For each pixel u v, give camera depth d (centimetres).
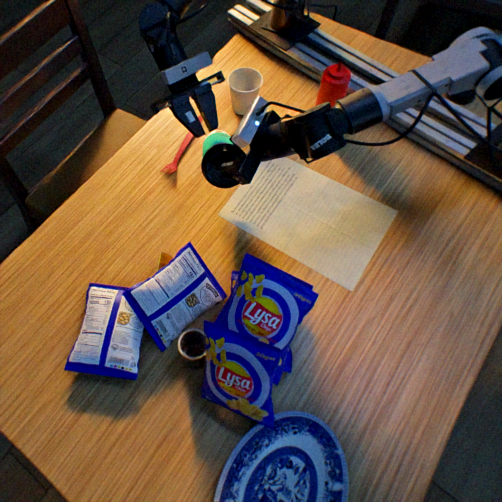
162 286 98.0
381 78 127.7
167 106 100.5
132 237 111.7
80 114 232.0
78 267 108.5
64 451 90.6
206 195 116.6
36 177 214.3
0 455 160.5
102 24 263.8
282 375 95.2
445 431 90.1
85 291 105.5
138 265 108.1
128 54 251.4
